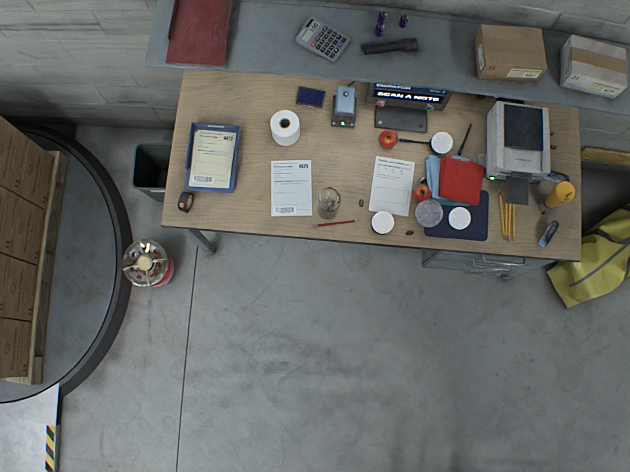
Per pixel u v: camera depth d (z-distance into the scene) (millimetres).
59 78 2697
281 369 3128
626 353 3134
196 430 3071
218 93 2408
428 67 1896
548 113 2226
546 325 3164
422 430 3073
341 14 1927
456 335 3157
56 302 3107
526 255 2299
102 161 3315
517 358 3135
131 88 2787
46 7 2045
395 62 1898
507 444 3056
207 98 2405
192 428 3073
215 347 3146
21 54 2442
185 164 2294
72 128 3350
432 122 2389
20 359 2811
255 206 2330
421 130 2370
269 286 3200
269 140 2374
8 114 3213
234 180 2317
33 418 3000
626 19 1782
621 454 3036
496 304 3184
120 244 3168
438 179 2325
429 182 2323
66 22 2160
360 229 2316
